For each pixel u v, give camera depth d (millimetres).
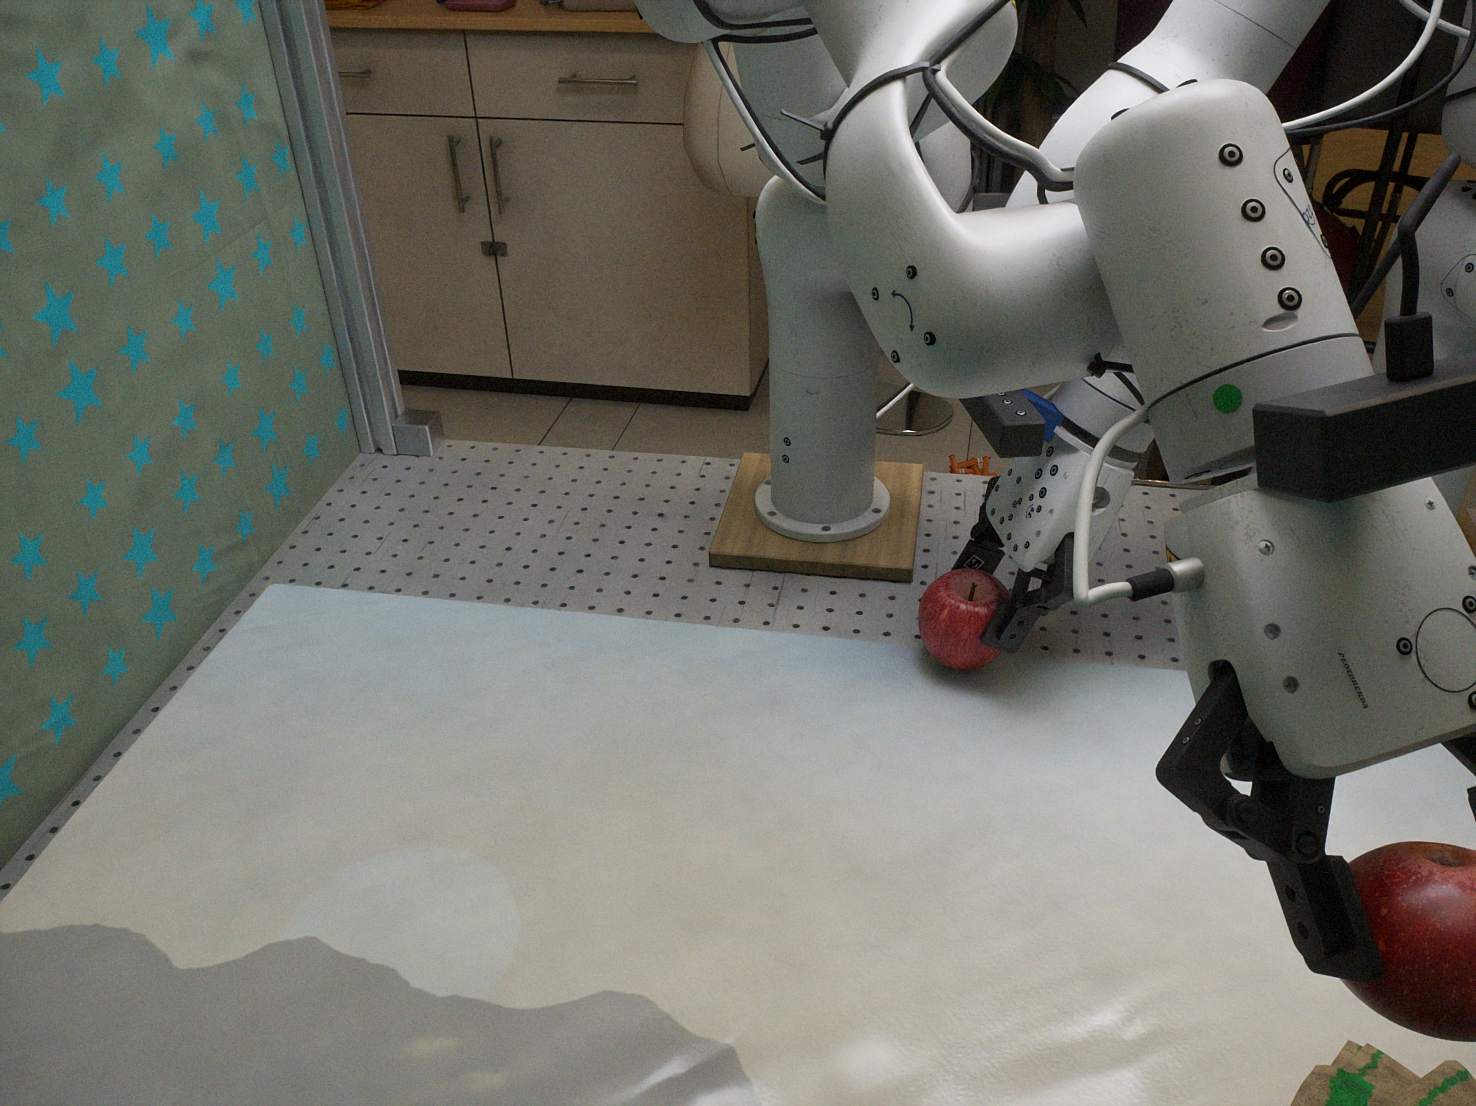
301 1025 725
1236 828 403
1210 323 421
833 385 1031
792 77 835
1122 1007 720
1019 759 891
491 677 983
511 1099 682
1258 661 405
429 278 2893
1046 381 513
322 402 1207
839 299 1015
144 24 907
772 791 871
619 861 822
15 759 836
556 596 1073
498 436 2908
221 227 1020
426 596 1078
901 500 1156
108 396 900
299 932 780
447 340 2977
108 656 922
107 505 908
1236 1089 675
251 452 1090
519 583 1094
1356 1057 678
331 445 1231
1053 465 881
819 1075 689
